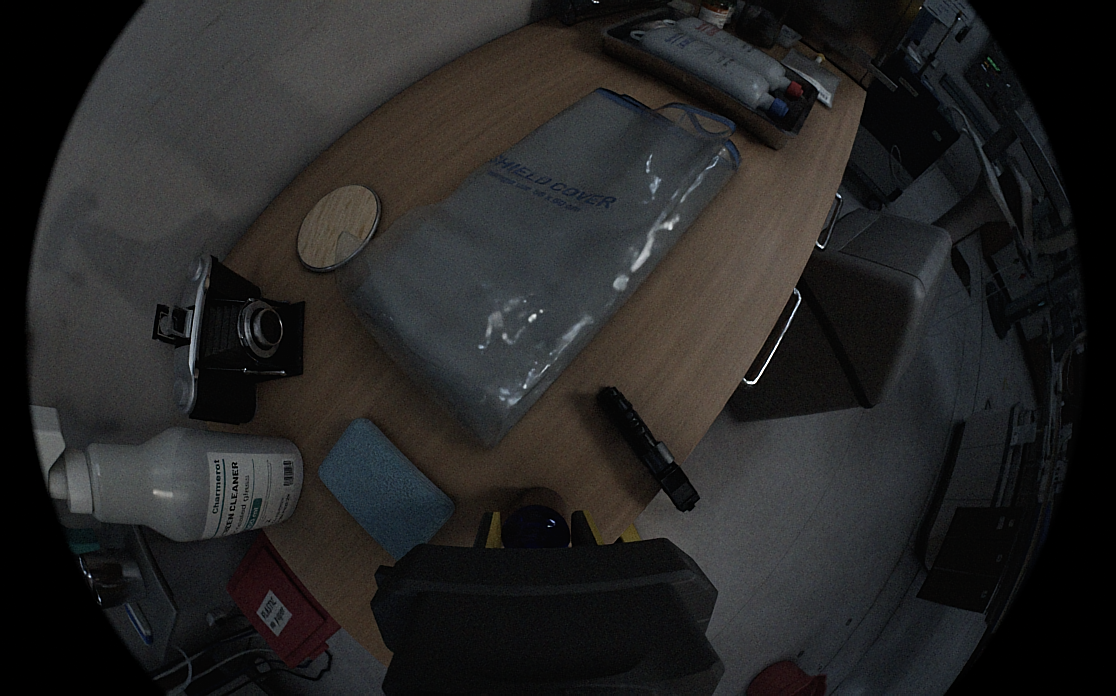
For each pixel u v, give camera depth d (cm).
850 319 50.4
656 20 38.5
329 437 24.1
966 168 135.9
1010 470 47.6
